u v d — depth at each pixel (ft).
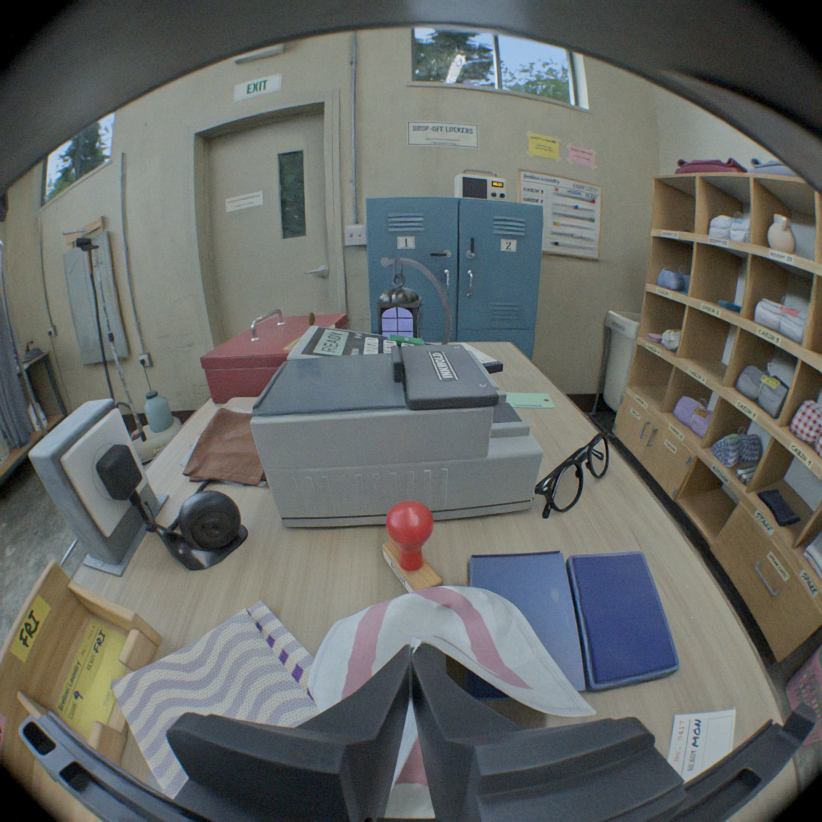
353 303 6.161
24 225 3.558
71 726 0.195
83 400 6.511
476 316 4.971
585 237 5.601
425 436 0.779
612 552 0.786
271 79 3.696
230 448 1.156
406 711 0.250
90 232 4.475
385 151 4.772
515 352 2.251
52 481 0.514
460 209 4.170
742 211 2.991
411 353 0.993
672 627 0.543
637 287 6.166
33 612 0.306
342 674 0.507
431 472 0.832
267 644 0.572
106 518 0.644
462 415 0.761
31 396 2.559
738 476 3.143
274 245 5.890
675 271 4.275
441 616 0.641
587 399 7.486
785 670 1.393
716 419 3.602
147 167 4.127
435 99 4.262
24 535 3.298
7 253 3.673
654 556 0.746
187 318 5.936
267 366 1.486
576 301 6.329
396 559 0.755
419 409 0.744
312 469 0.797
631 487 1.012
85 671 0.350
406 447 0.788
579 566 0.720
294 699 0.469
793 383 2.105
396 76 3.965
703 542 3.738
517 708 0.465
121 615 0.450
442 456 0.811
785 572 1.900
